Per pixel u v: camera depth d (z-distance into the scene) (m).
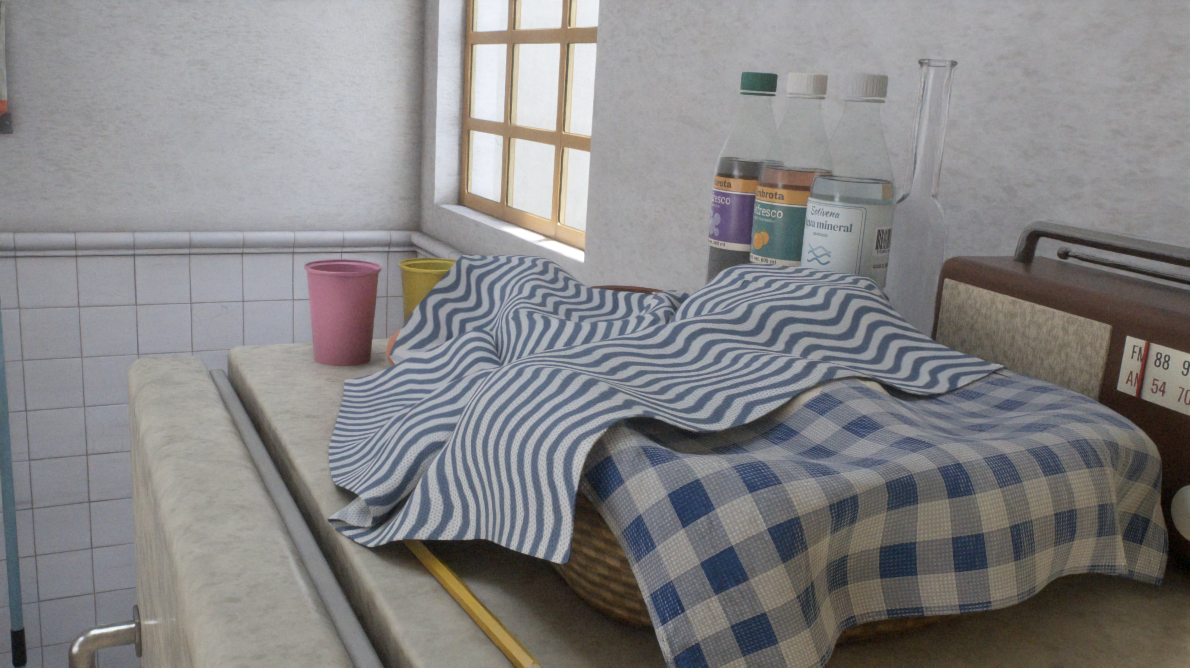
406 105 2.421
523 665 0.404
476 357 0.739
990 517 0.408
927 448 0.420
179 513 0.545
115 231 2.206
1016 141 0.933
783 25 1.220
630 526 0.394
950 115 1.000
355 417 0.692
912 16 1.037
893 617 0.413
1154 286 0.616
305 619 0.445
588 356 0.530
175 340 2.306
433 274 0.826
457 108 2.366
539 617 0.451
